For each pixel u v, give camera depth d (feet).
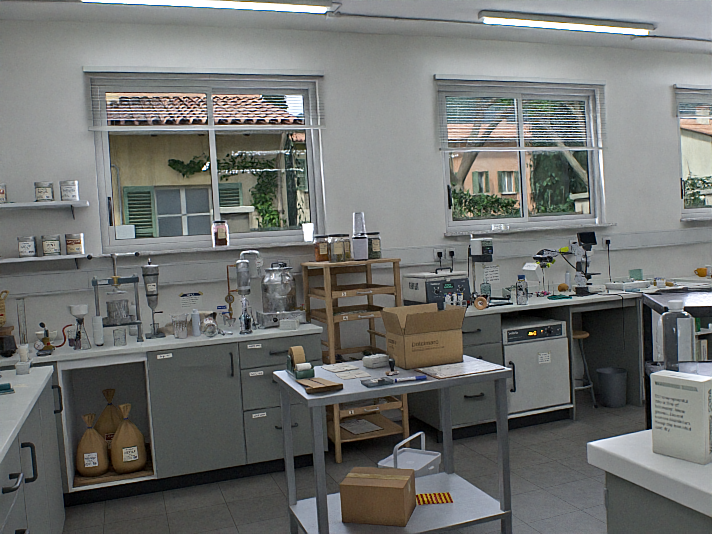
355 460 14.016
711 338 17.575
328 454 14.521
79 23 14.156
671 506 4.654
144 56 14.631
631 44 18.703
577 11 15.559
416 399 15.788
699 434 4.679
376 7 14.573
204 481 13.098
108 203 14.591
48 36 13.952
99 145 14.494
